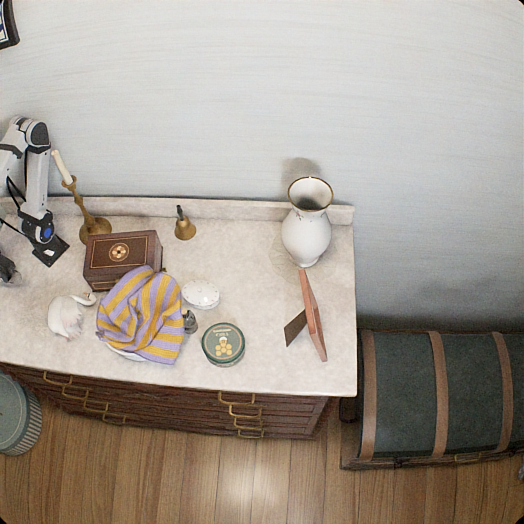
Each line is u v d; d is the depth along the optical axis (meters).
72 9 0.767
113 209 1.297
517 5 0.638
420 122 0.990
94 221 1.253
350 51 0.847
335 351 1.105
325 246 1.123
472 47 0.787
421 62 0.846
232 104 0.995
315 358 1.098
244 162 1.159
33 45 0.839
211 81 0.941
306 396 1.178
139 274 1.117
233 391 1.178
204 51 0.873
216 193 1.275
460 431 1.402
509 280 1.572
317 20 0.792
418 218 1.303
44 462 1.791
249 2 0.767
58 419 1.903
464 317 1.867
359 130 1.033
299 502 1.719
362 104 0.965
